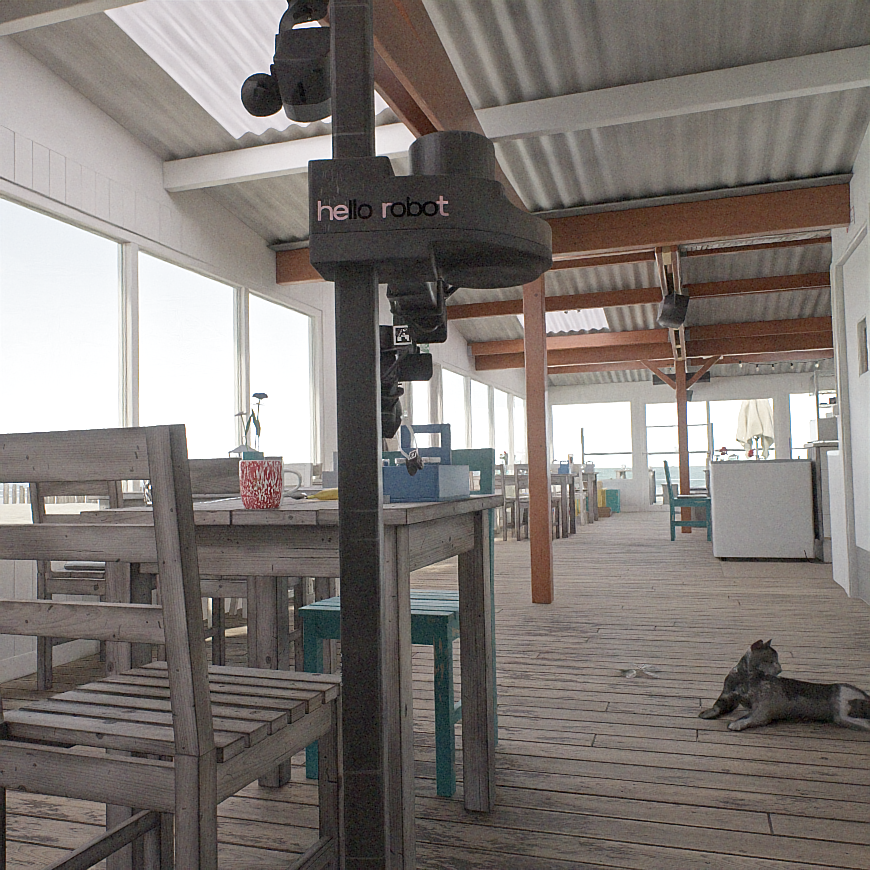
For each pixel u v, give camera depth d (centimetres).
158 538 103.2
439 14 323.5
